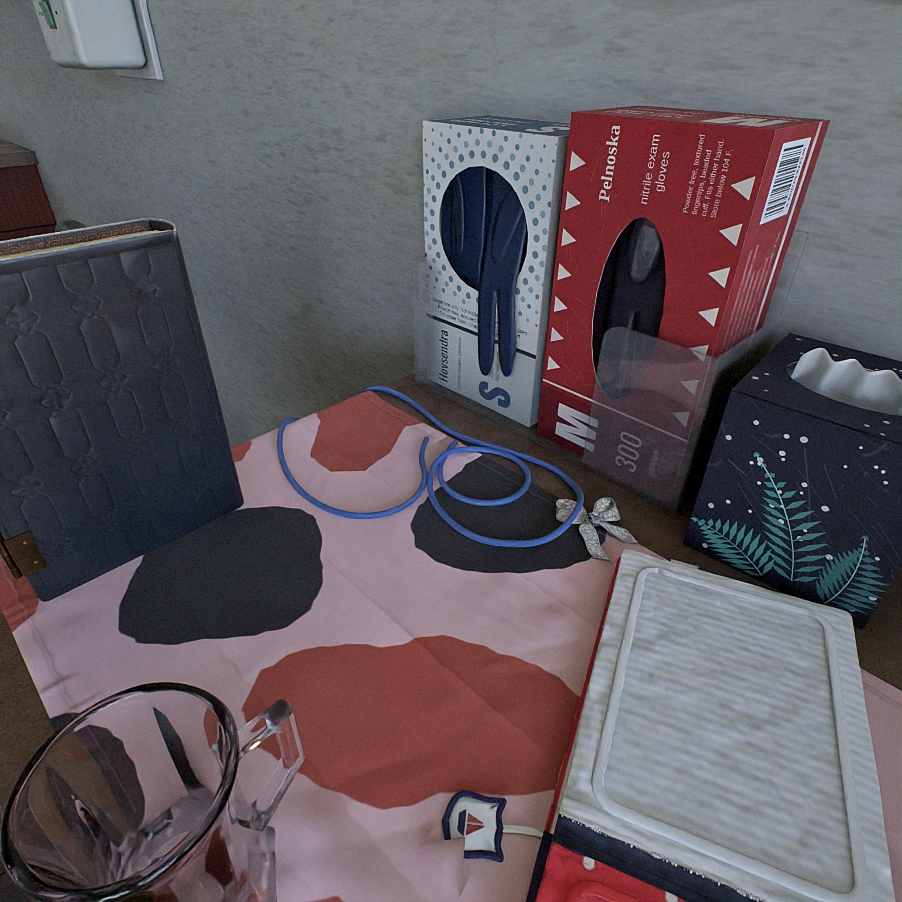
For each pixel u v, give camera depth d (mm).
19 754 292
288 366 1043
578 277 434
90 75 1149
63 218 1686
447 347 575
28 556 349
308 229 827
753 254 363
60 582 370
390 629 356
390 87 615
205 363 379
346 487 469
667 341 404
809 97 371
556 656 341
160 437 378
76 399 333
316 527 430
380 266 745
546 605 372
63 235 326
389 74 609
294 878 247
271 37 718
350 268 793
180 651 341
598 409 470
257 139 828
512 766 289
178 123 973
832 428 322
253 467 490
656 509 452
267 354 1084
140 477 379
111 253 315
